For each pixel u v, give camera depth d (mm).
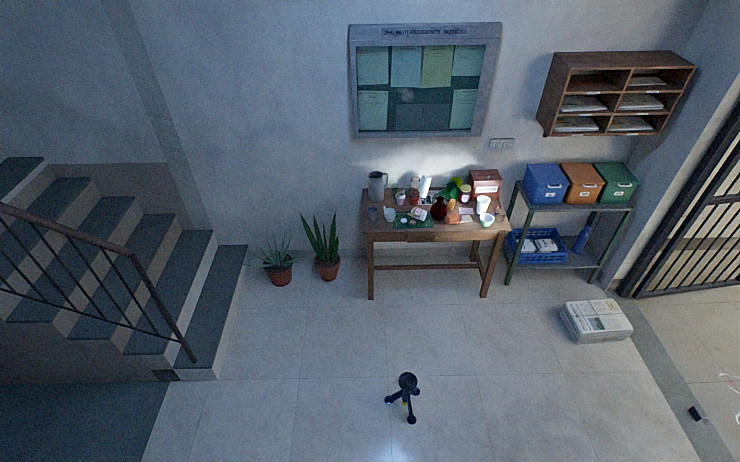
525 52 2391
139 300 2664
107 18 2231
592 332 2804
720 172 2352
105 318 2281
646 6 2234
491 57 2347
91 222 2835
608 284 3187
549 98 2463
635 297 3122
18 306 2293
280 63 2412
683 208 2576
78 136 2717
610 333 2813
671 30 2321
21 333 2302
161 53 2361
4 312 2222
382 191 2851
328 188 3046
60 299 2328
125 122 2654
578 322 2855
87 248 2640
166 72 2437
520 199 3148
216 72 2442
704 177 2413
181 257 3071
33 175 2733
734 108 2174
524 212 3240
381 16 2246
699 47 2283
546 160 2908
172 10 2209
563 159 2904
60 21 2237
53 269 2504
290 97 2556
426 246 3484
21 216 1744
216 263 3266
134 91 2513
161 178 2960
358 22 2265
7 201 2531
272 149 2810
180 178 2962
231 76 2460
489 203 2873
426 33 2264
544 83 2521
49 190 2821
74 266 2521
